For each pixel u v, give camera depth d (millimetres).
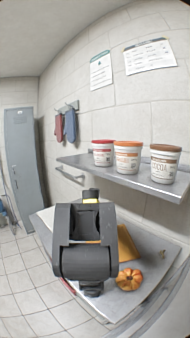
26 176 1515
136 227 675
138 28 324
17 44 633
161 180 332
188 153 410
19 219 1950
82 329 366
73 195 1298
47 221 752
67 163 678
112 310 220
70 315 530
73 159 718
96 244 153
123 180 395
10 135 1278
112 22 406
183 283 221
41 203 1716
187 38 170
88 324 430
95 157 548
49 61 1215
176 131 432
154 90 454
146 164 562
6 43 530
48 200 2172
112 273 121
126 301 251
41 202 1714
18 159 1407
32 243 1477
